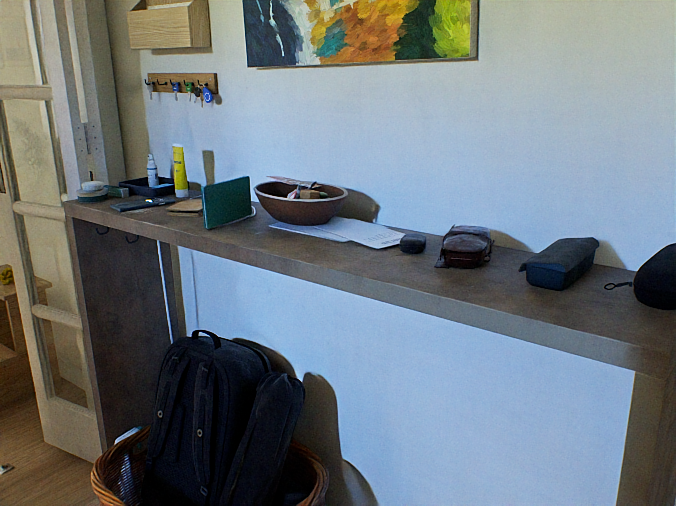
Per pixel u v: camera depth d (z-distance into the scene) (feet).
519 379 4.253
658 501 3.066
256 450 4.998
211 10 5.259
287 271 3.867
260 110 5.185
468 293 3.209
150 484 5.677
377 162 4.557
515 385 4.285
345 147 4.712
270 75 5.016
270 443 4.999
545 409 4.183
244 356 5.396
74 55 5.652
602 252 3.681
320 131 4.829
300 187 4.696
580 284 3.304
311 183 4.822
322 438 5.728
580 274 3.348
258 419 5.041
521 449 4.383
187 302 6.575
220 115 5.516
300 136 4.974
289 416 5.085
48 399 7.150
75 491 6.614
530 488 4.417
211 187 4.408
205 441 5.195
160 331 6.450
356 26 4.272
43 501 6.472
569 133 3.631
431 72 4.099
